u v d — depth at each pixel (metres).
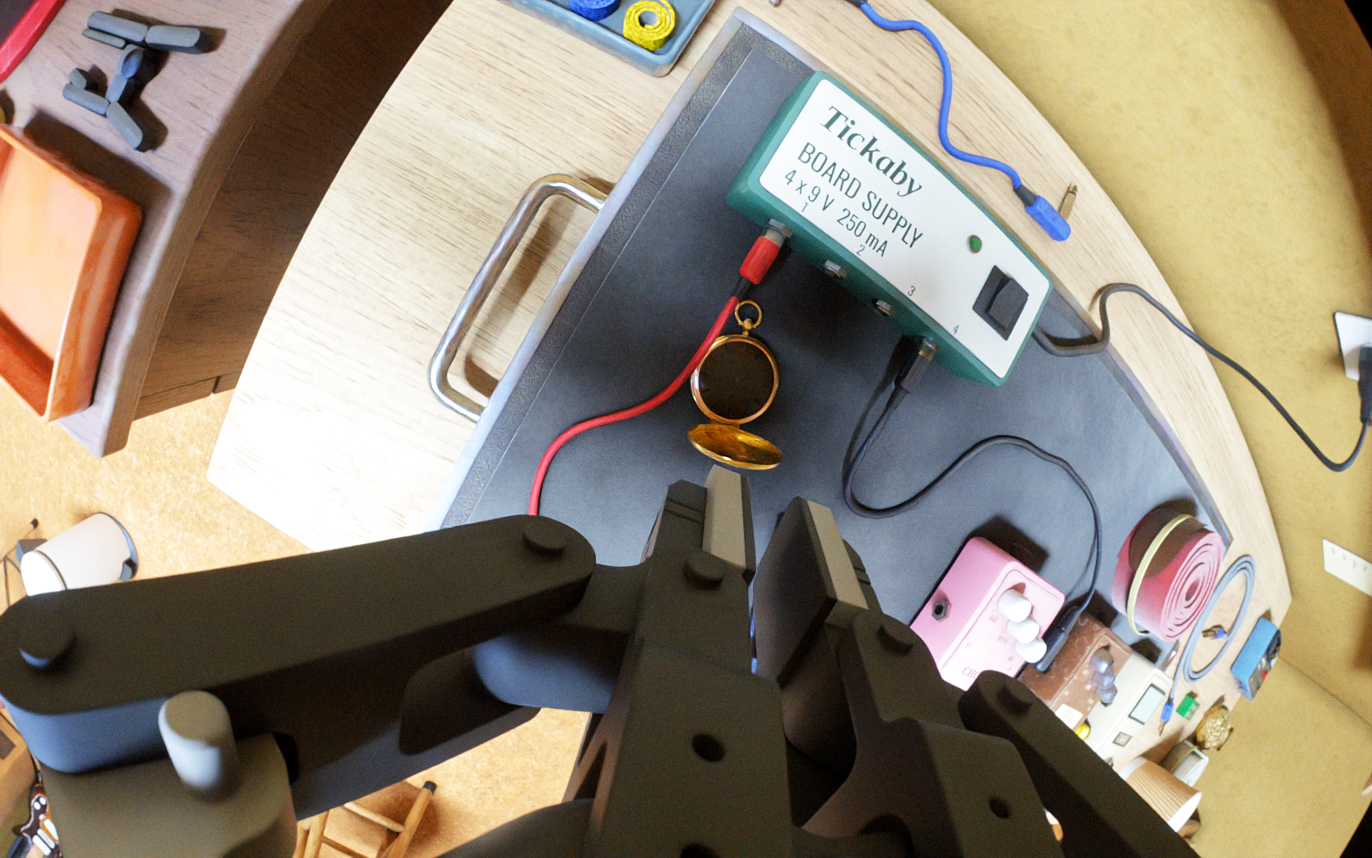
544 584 0.053
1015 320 0.215
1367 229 0.095
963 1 0.233
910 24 0.241
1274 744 0.595
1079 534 0.295
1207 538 0.252
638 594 0.065
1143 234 0.292
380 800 1.227
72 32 0.150
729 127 0.221
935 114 0.261
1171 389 0.324
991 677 0.061
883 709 0.050
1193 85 0.158
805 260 0.238
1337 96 0.067
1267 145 0.140
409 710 0.053
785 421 0.253
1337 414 0.206
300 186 0.302
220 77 0.180
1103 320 0.273
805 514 0.095
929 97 0.259
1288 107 0.108
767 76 0.217
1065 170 0.276
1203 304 0.291
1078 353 0.251
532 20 0.230
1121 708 0.304
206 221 0.230
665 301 0.235
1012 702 0.056
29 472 0.915
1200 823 0.675
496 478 0.243
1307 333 0.199
